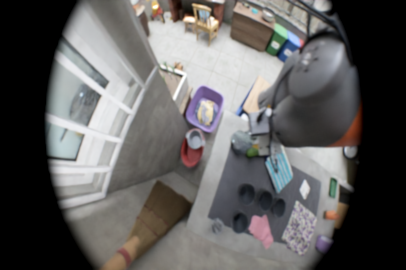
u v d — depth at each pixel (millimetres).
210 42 1808
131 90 328
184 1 1898
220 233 368
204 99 1465
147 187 542
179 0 1804
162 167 821
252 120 190
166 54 1746
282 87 484
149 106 443
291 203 405
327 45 66
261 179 453
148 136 504
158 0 2011
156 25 2083
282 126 169
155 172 708
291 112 147
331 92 68
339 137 72
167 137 754
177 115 817
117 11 161
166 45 1823
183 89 1013
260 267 283
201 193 446
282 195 422
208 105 1312
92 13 98
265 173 459
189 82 1552
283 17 1293
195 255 279
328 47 65
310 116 106
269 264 302
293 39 1289
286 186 433
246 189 438
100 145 260
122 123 311
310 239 314
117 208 268
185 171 1214
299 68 111
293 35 1329
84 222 137
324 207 366
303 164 457
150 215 288
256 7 1436
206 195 443
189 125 1368
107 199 264
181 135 1097
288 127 155
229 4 1629
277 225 381
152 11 1976
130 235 178
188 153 1268
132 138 384
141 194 445
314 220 344
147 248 190
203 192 447
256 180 453
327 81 68
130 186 436
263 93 661
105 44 198
